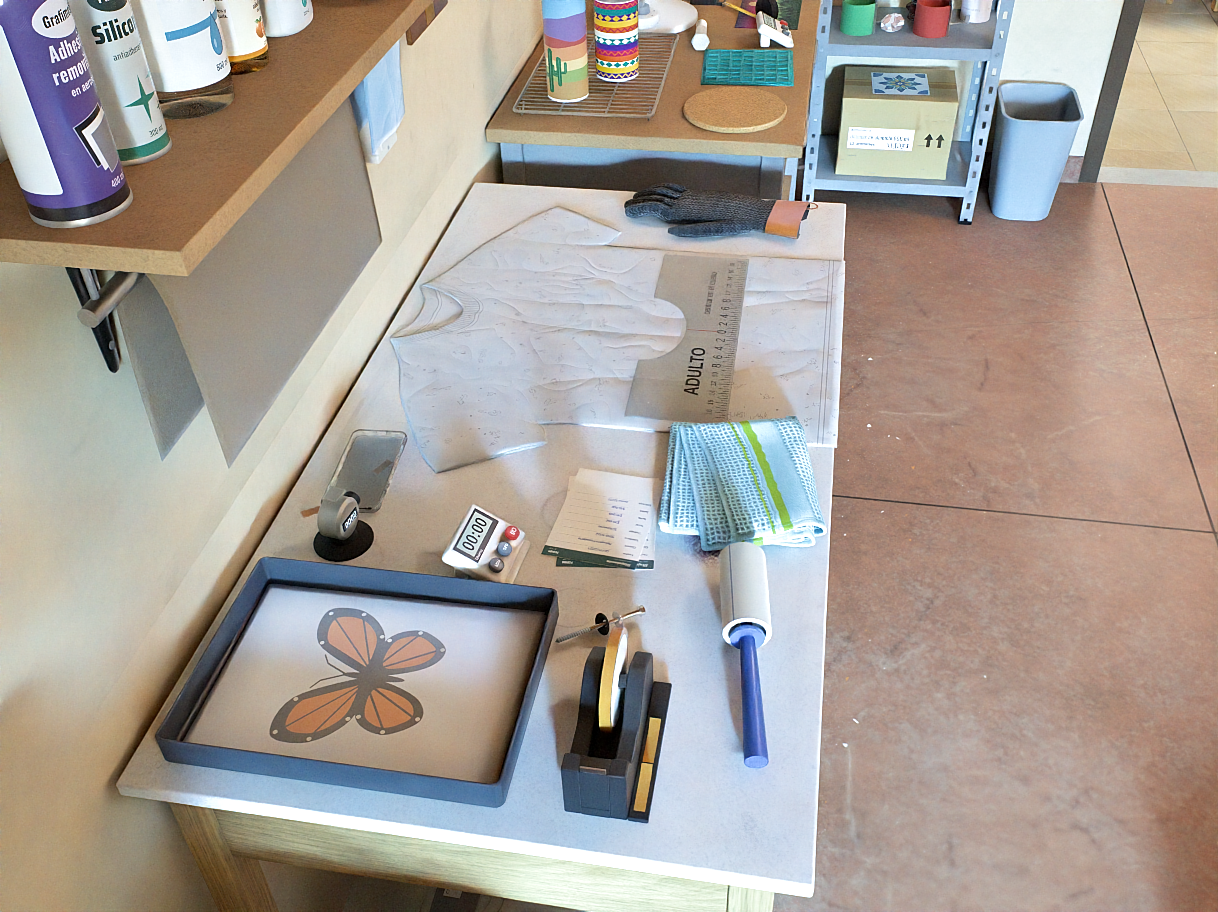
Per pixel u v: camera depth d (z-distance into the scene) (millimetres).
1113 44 3324
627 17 2004
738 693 1087
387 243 1590
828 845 1846
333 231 1156
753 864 951
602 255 1729
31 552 900
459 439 1390
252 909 1211
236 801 1012
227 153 827
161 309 958
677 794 1004
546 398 1452
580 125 1984
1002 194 3377
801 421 1400
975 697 2065
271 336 1040
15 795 910
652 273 1684
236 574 1240
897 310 3059
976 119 3494
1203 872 1796
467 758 1030
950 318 3022
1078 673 2102
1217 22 4617
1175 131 3856
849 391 2786
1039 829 1859
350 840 1090
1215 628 2177
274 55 976
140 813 1095
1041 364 2850
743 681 1071
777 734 1050
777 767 1023
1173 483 2496
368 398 1469
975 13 3226
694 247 1747
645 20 2285
